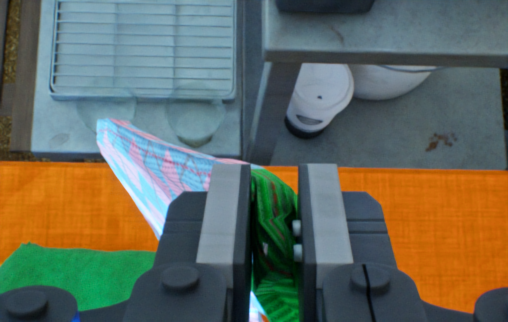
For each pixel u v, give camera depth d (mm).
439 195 540
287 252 141
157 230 330
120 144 242
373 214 135
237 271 114
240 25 1068
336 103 1131
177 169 197
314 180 137
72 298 104
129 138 232
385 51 708
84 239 518
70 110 1024
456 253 531
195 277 105
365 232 130
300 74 1134
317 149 1288
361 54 711
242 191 134
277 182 153
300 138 1288
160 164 209
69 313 101
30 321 99
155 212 274
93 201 524
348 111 1307
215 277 108
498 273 529
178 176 196
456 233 534
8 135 1413
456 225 535
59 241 516
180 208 137
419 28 714
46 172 527
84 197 525
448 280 526
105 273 493
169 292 104
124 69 1039
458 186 542
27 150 1402
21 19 1461
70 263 496
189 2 1068
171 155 200
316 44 704
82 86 1010
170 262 121
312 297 115
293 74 784
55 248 502
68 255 498
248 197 132
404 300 103
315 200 131
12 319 99
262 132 963
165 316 100
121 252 503
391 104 1315
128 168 259
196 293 105
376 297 103
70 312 101
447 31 715
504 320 98
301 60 724
